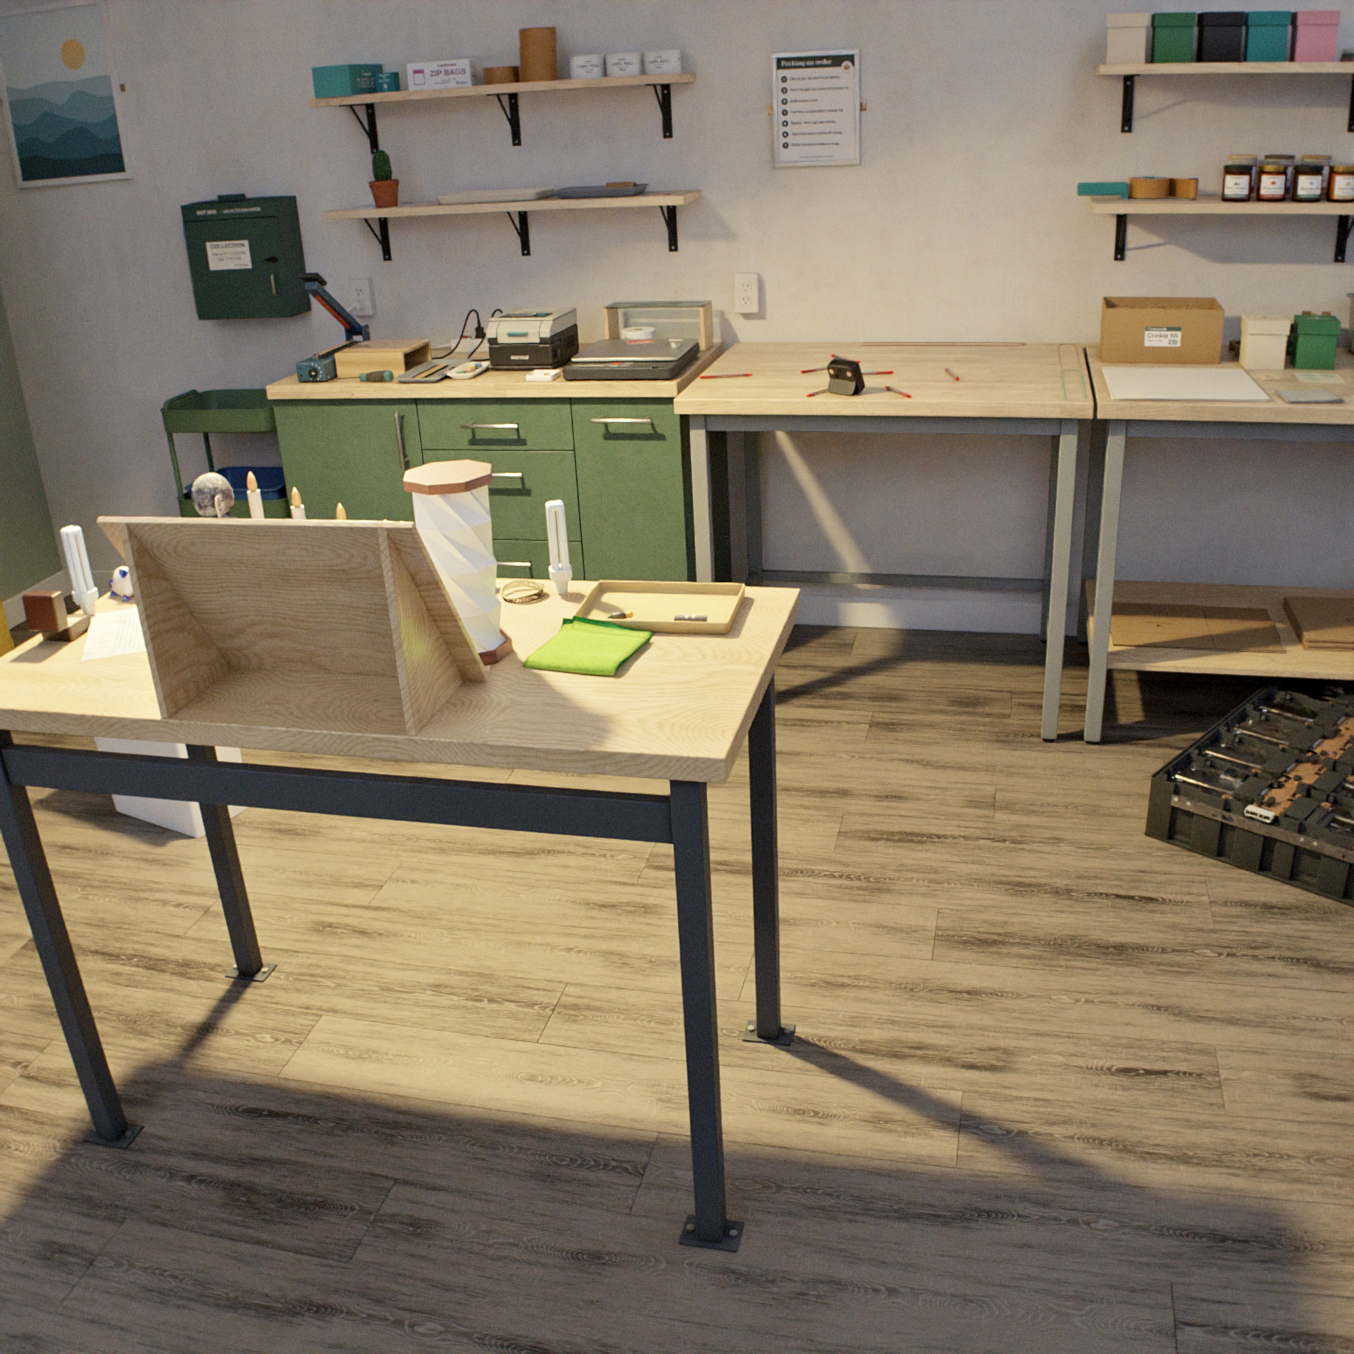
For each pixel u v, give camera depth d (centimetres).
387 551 163.2
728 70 371.6
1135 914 276.7
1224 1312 183.9
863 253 383.8
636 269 400.8
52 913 209.1
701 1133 193.3
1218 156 351.3
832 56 362.8
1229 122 347.2
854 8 357.4
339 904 295.5
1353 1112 218.7
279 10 392.5
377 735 174.2
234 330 439.2
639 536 373.0
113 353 453.3
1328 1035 237.3
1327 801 287.0
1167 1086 228.4
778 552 427.2
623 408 358.9
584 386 356.7
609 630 200.4
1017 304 379.6
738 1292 193.5
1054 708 345.2
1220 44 324.5
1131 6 341.3
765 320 398.2
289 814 334.3
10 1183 218.0
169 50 405.1
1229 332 369.0
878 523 415.7
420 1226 208.0
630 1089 236.0
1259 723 323.3
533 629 205.6
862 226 380.8
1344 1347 176.3
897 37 358.0
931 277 382.1
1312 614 354.6
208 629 189.2
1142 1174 210.0
